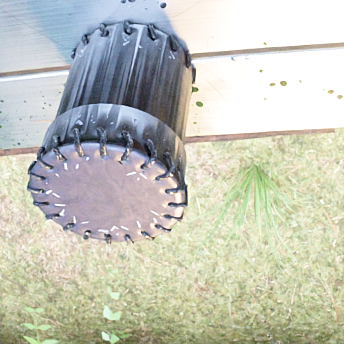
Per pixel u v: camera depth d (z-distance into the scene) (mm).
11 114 546
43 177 424
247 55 483
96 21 474
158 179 413
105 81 437
